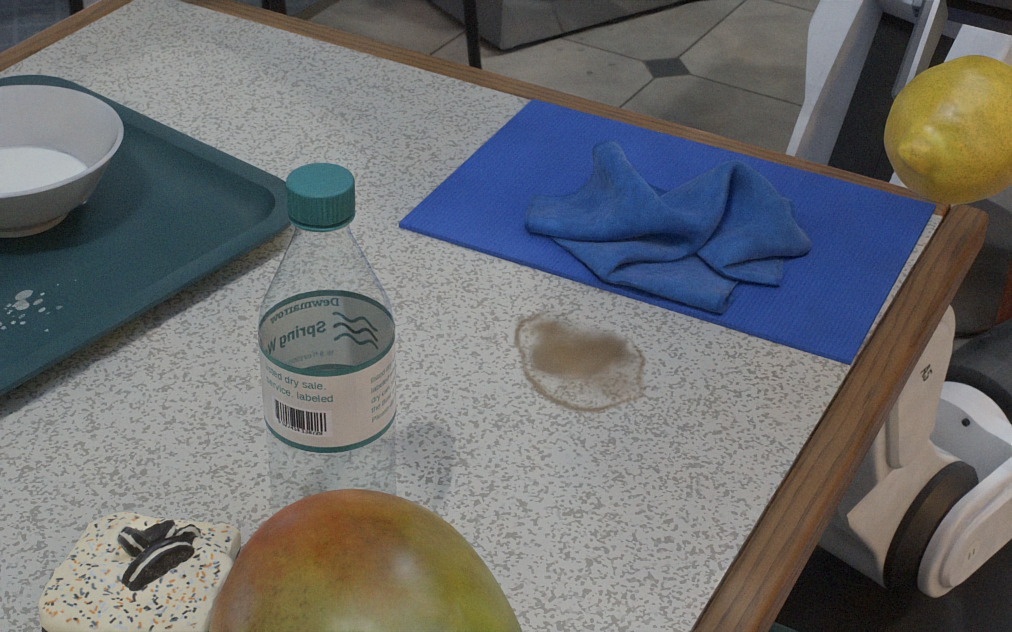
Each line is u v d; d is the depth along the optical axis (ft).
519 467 2.824
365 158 3.722
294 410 2.430
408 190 3.607
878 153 4.047
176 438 2.862
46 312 3.152
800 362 3.109
